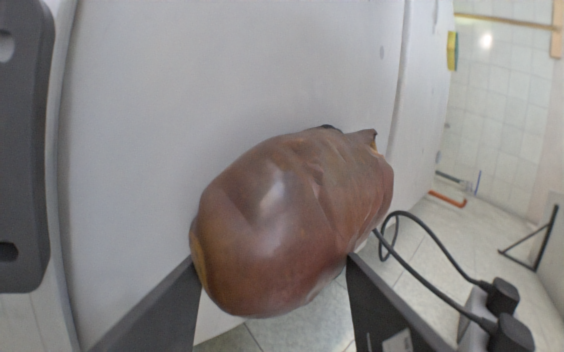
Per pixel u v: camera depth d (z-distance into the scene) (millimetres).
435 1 319
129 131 71
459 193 1052
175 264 98
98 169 65
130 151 73
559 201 268
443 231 501
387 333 52
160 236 90
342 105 162
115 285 77
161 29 70
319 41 130
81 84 54
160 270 93
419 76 299
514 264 349
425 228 252
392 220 351
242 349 175
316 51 130
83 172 61
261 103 112
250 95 107
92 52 54
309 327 212
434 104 433
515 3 712
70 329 55
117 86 64
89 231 66
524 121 780
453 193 1010
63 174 55
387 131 239
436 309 241
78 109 55
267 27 103
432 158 557
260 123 115
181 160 90
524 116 778
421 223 256
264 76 109
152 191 84
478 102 1025
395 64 219
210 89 92
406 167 340
